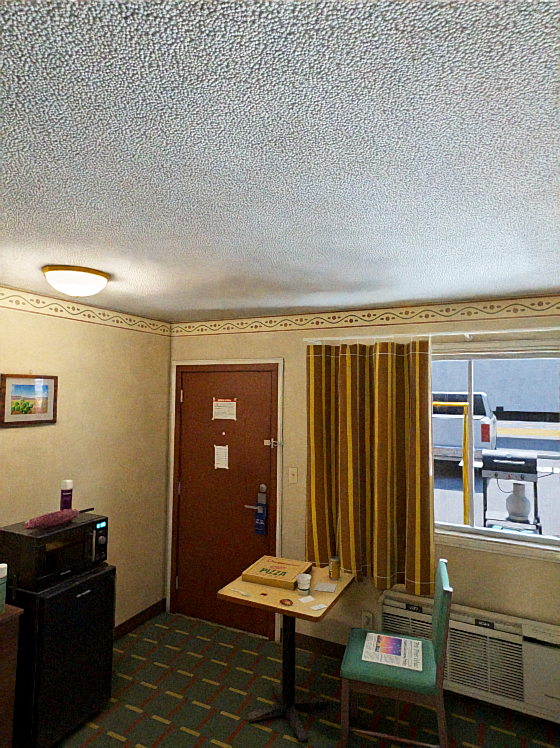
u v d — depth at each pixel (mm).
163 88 941
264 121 1047
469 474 3020
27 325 2843
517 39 809
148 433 3772
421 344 2759
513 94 952
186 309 3419
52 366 2992
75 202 1511
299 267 2242
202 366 3859
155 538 3838
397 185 1357
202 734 2534
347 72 888
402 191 1396
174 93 956
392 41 812
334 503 3121
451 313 3021
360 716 2685
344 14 756
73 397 3132
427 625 2812
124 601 3532
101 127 1083
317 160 1216
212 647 3370
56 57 864
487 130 1078
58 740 2496
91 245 1950
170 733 2541
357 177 1309
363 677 2274
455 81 913
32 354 2870
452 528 3046
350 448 2931
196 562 3809
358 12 752
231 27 785
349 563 2906
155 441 3845
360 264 2179
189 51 840
